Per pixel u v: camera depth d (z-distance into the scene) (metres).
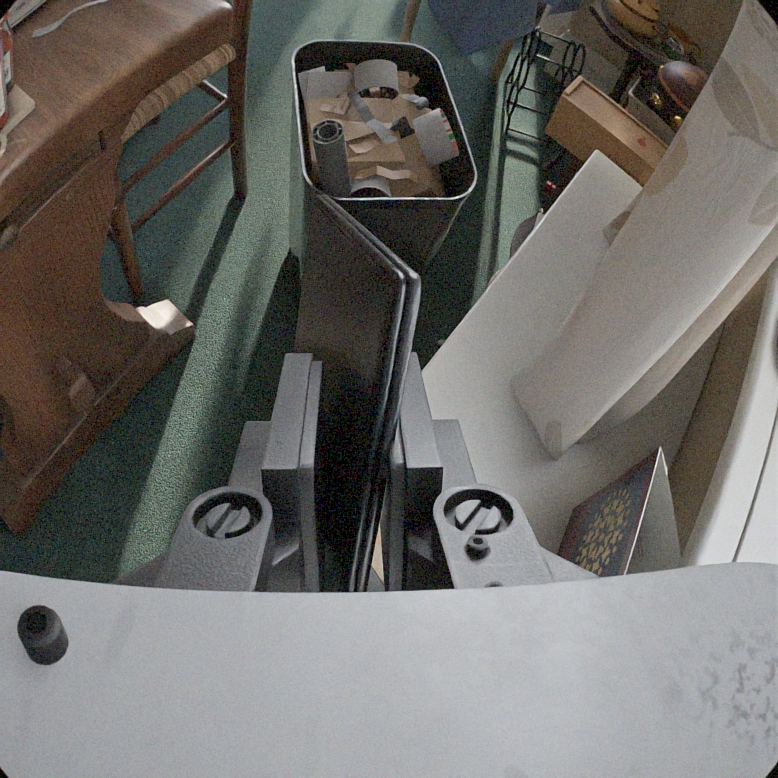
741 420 0.396
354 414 0.100
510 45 1.702
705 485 0.477
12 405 0.843
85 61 0.589
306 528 0.087
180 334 1.228
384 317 0.087
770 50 0.198
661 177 0.328
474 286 1.496
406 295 0.084
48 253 0.738
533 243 0.659
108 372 1.082
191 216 1.423
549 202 1.306
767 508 0.367
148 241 1.373
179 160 1.487
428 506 0.085
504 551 0.071
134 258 1.188
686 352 0.412
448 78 1.815
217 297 1.350
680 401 0.617
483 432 0.556
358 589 0.099
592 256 0.671
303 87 1.017
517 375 0.566
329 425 0.120
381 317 0.089
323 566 0.107
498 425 0.562
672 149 0.314
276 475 0.081
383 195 0.995
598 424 0.521
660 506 0.410
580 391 0.449
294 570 0.080
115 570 1.076
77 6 0.644
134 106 0.702
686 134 0.297
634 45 1.266
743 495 0.367
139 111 0.945
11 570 1.014
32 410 0.908
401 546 0.089
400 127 0.981
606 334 0.411
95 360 1.017
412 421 0.093
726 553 0.346
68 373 0.914
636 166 1.093
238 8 0.976
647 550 0.424
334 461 0.114
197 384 1.261
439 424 0.109
